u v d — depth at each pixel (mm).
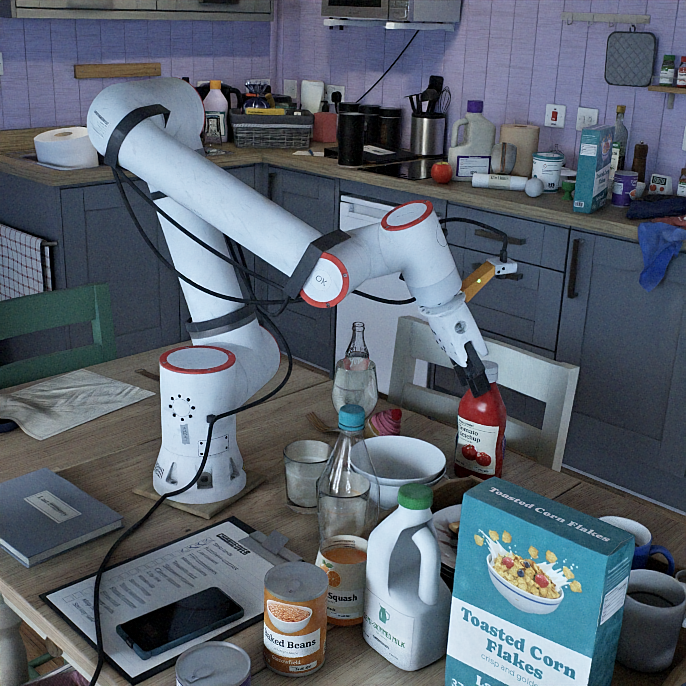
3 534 1341
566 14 3492
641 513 1497
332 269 1288
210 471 1459
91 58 3951
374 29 4168
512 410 3327
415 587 1117
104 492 1502
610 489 3154
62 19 3815
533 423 3355
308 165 3761
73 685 1398
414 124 3941
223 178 1331
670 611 1085
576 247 2961
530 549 957
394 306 3625
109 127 1343
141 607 1215
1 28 3649
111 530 1391
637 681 1106
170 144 1339
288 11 4524
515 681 1012
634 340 2934
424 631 1103
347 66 4331
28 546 1314
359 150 3649
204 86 4233
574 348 3088
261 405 1847
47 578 1274
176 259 1528
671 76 3219
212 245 1519
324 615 1102
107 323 2091
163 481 1468
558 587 944
